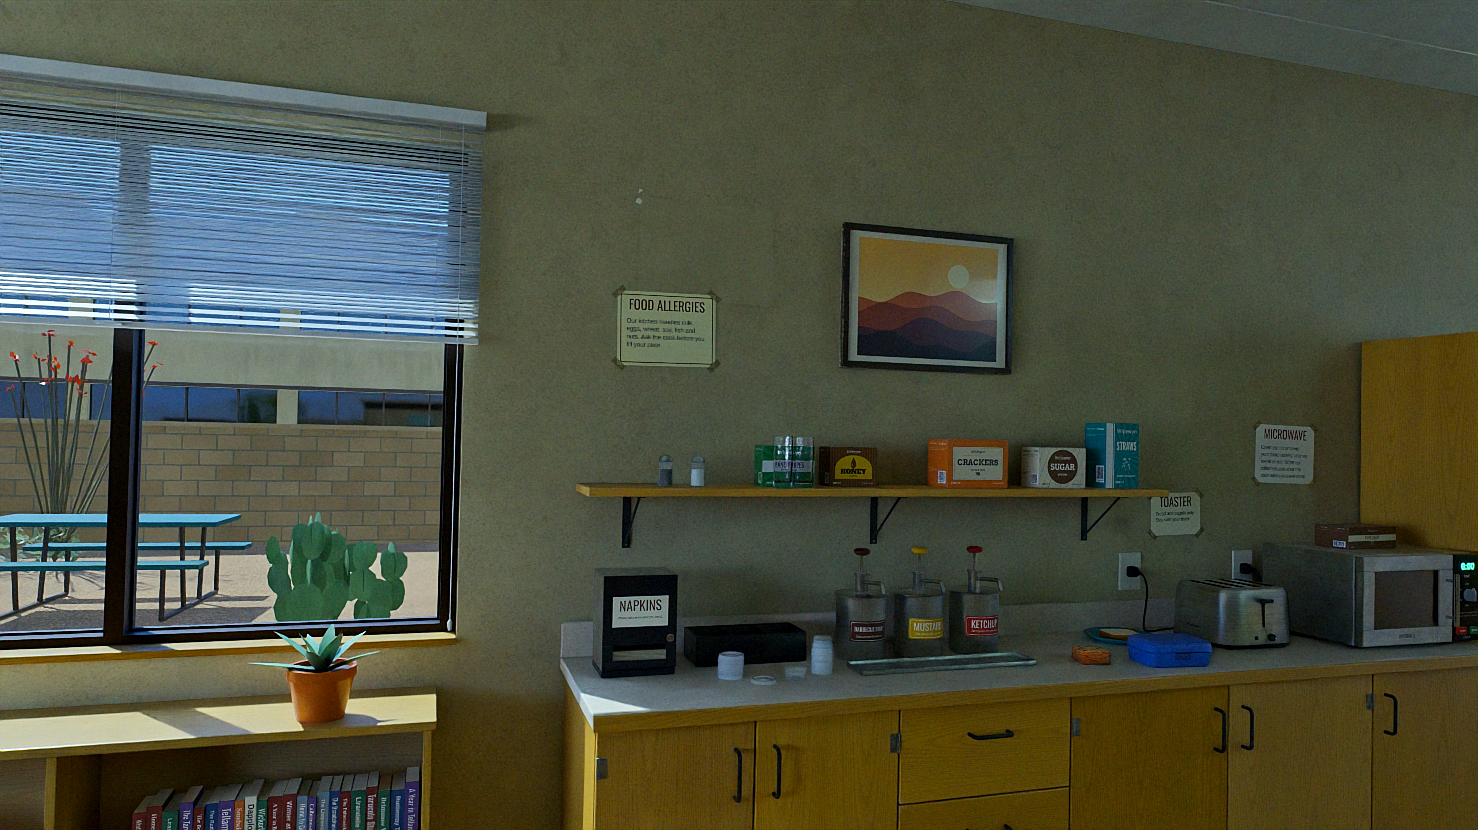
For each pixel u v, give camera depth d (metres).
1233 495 3.552
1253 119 3.603
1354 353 3.745
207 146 2.486
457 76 2.716
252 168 2.531
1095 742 2.666
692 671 2.646
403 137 2.669
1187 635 2.914
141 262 2.435
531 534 2.764
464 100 2.721
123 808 2.425
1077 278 3.352
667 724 2.256
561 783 2.781
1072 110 3.354
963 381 3.207
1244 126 3.590
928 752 2.505
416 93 2.682
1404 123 3.842
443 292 2.670
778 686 2.508
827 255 3.060
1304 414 3.662
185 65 2.505
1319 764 2.914
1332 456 3.703
